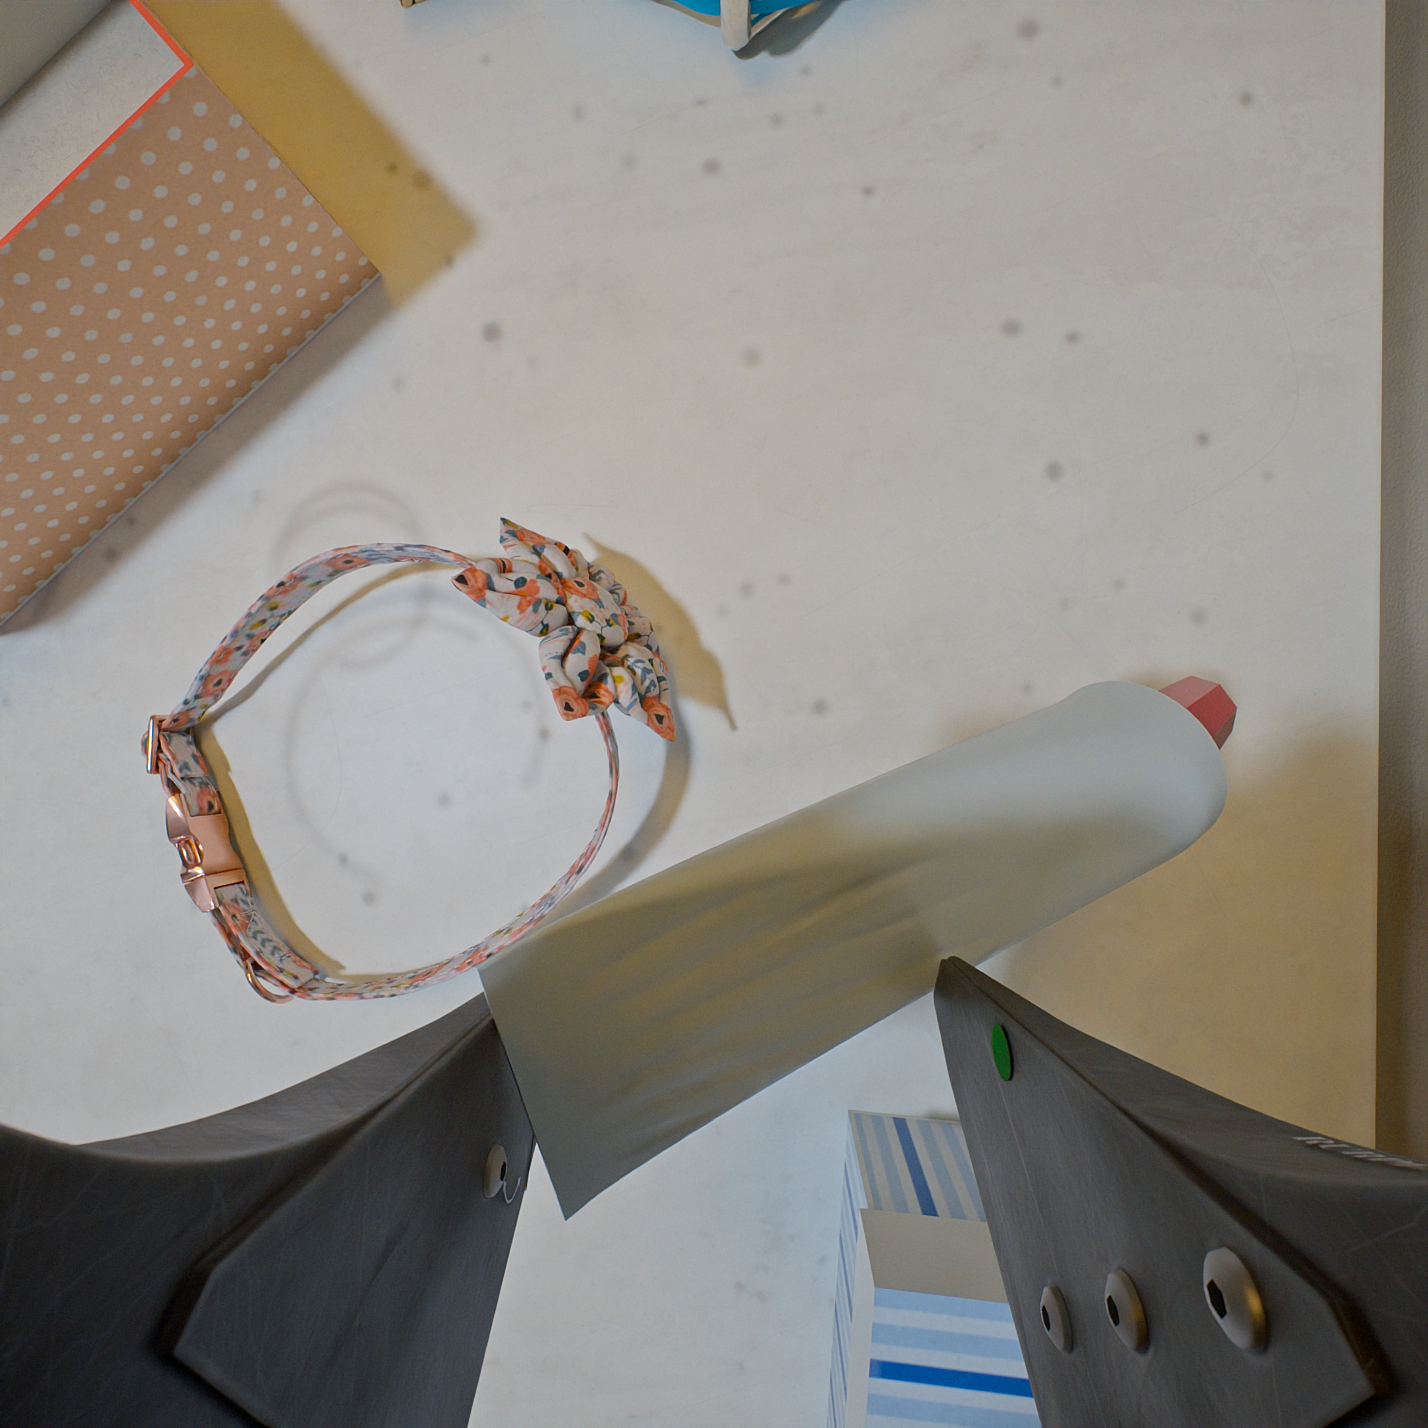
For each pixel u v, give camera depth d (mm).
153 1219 51
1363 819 271
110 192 207
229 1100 295
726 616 285
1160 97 278
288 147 298
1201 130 277
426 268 294
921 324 282
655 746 287
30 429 246
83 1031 299
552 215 291
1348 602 272
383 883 292
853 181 284
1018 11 281
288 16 299
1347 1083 270
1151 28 278
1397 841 283
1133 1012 275
